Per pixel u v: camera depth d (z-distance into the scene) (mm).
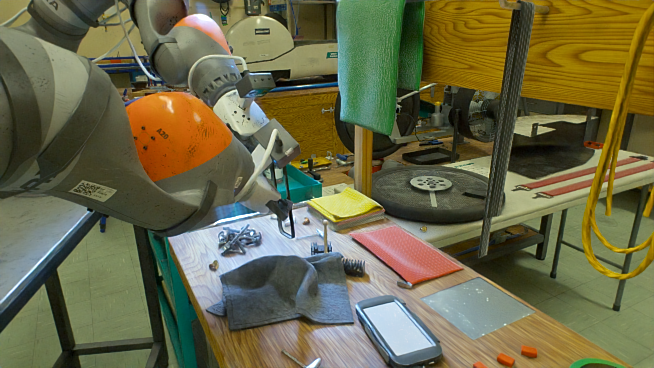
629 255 2034
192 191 512
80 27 1169
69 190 409
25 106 331
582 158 1934
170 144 496
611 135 551
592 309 2150
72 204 1199
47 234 1030
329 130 3571
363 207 1135
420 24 858
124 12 6127
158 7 974
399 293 836
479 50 784
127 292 2346
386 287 855
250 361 675
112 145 403
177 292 1269
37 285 901
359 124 1007
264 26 3334
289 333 734
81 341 1992
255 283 836
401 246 1004
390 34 862
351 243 1026
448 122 2291
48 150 355
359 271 885
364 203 1148
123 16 6135
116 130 403
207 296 837
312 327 747
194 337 1682
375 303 774
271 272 842
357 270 888
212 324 759
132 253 2744
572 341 707
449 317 766
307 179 1470
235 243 1023
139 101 509
